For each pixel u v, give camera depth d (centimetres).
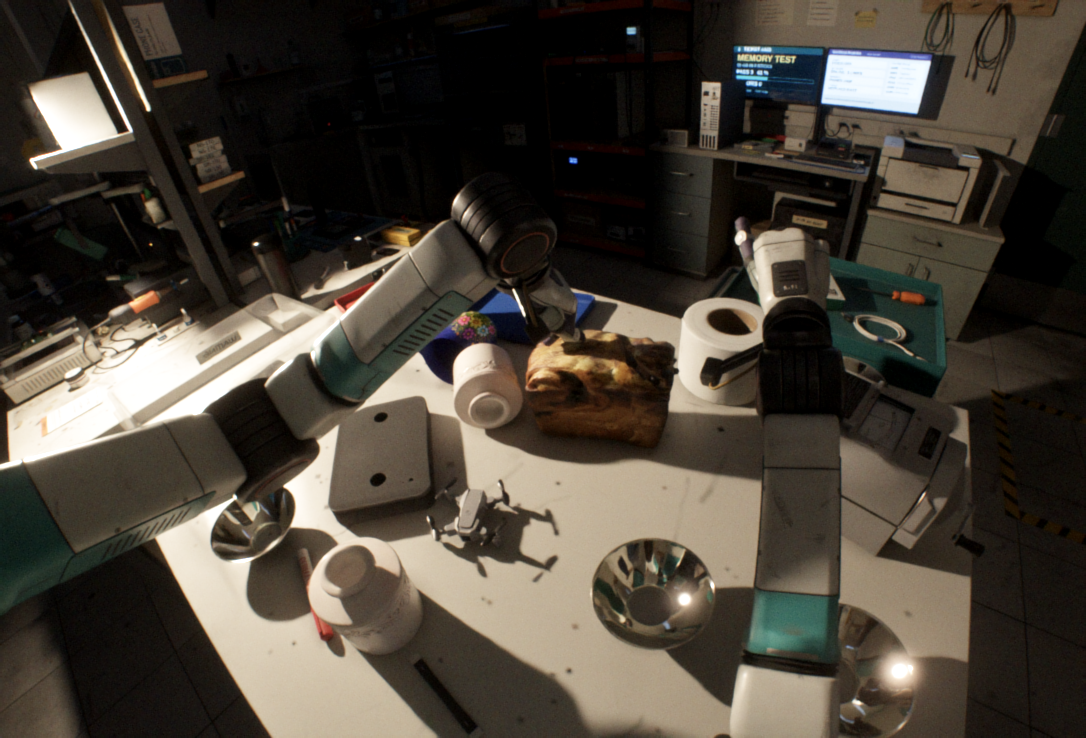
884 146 177.3
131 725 99.2
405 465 62.1
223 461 34.3
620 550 48.6
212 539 52.1
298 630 46.7
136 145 92.4
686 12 235.3
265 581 51.7
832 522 29.2
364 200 404.6
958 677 35.9
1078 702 83.9
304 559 52.7
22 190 215.6
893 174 180.1
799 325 41.1
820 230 240.6
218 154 112.4
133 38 84.2
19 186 224.8
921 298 90.5
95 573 137.9
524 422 71.6
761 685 25.9
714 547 51.8
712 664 41.2
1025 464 141.2
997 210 196.1
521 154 368.9
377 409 71.9
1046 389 169.8
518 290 43.9
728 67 240.9
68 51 102.9
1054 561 112.0
